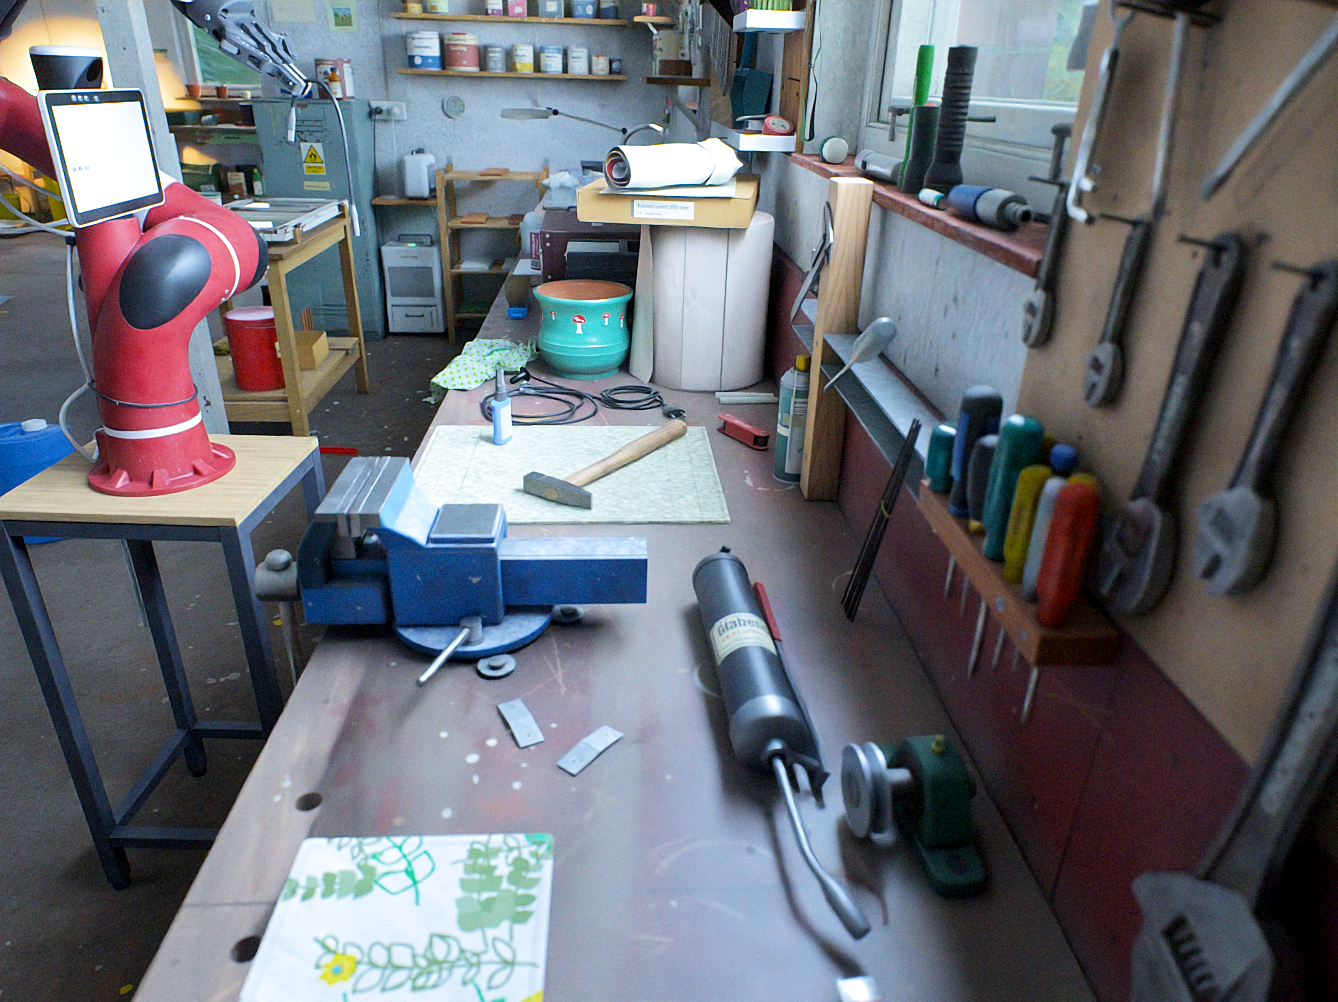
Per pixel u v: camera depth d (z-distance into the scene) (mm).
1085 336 555
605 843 639
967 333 795
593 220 1424
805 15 1391
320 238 3390
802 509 1146
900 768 652
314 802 681
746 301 1508
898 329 987
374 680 802
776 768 668
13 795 1836
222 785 1876
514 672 819
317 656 833
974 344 780
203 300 1309
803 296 1162
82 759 1497
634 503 1138
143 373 1298
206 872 607
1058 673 590
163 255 1253
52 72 1153
